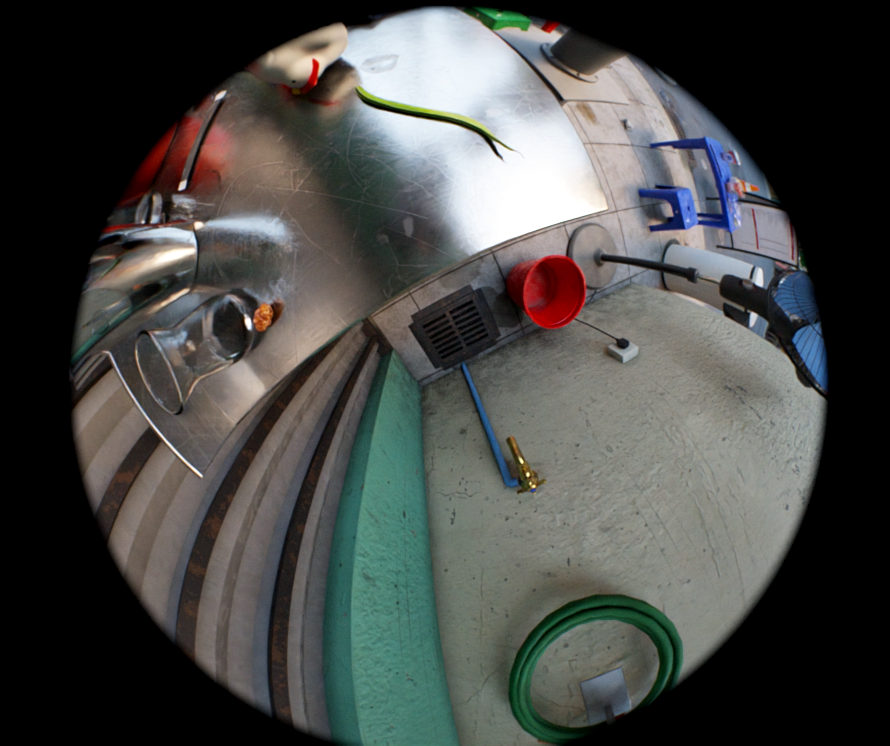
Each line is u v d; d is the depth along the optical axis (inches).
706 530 6.11
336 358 23.04
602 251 29.47
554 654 6.03
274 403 12.00
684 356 17.64
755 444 5.74
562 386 26.28
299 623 4.94
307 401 16.14
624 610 5.40
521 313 38.06
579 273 25.74
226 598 2.95
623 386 20.96
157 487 2.75
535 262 24.66
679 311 22.48
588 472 16.72
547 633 6.68
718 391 11.92
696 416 12.72
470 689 5.14
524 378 31.19
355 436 21.49
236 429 9.35
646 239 29.73
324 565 9.96
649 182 21.23
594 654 4.54
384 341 38.05
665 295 26.90
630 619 4.73
